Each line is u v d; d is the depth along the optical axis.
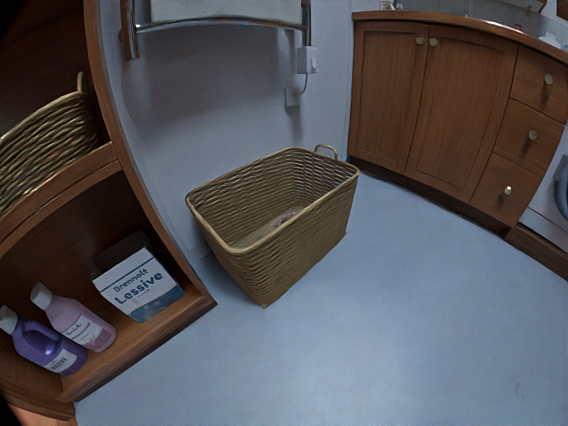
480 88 0.469
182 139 0.435
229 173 0.562
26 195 0.093
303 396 0.333
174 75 0.337
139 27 0.175
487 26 0.298
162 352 0.378
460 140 0.633
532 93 0.320
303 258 0.533
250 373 0.372
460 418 0.222
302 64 0.502
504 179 0.550
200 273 0.596
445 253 0.636
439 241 0.685
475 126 0.559
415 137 0.767
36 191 0.105
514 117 0.419
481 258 0.598
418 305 0.495
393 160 0.912
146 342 0.333
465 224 0.753
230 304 0.518
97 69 0.118
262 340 0.441
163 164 0.424
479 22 0.309
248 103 0.529
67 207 0.243
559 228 0.421
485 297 0.471
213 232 0.369
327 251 0.654
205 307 0.479
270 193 0.729
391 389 0.327
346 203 0.574
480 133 0.557
